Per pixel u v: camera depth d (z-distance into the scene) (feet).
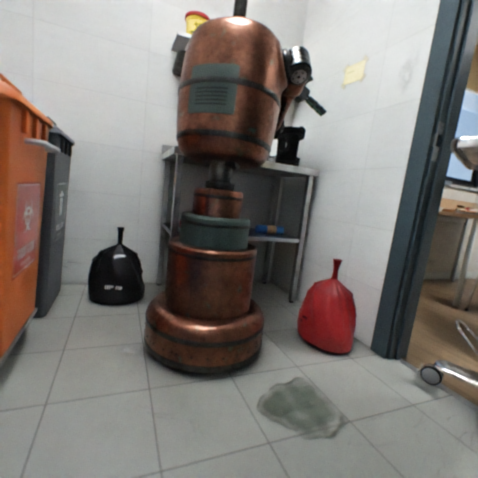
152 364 3.580
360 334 4.863
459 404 3.480
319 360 4.110
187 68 3.369
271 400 3.178
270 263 7.689
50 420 2.596
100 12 5.306
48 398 2.847
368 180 4.869
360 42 5.192
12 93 2.306
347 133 5.379
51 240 4.326
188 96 3.331
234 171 6.839
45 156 3.546
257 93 3.211
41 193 3.539
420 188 3.971
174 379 3.346
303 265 6.436
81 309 4.854
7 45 4.906
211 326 3.407
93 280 5.081
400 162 4.328
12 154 2.482
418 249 4.129
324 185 5.910
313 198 6.223
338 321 4.227
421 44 4.113
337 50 5.749
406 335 4.396
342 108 5.535
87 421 2.630
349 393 3.453
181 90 3.454
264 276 7.461
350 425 2.946
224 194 3.583
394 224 4.370
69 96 5.362
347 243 5.241
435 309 6.989
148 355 3.760
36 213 3.402
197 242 3.556
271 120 3.452
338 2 5.792
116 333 4.215
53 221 4.336
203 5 5.932
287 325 5.147
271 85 3.319
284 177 7.082
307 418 2.972
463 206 9.298
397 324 4.268
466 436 2.974
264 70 3.221
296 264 6.161
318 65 6.293
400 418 3.128
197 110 3.260
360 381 3.719
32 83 5.125
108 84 5.560
